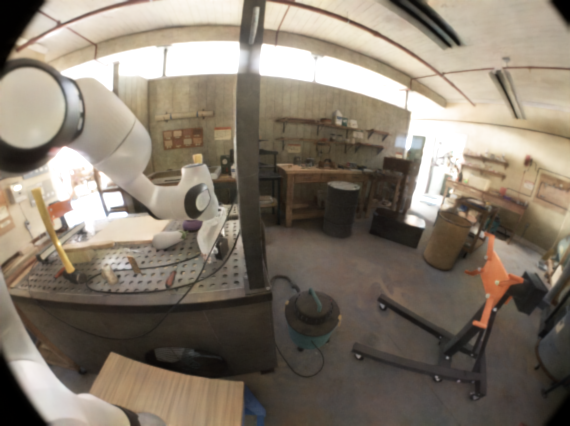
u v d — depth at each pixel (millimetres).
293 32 1998
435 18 790
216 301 445
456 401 490
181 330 452
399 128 3474
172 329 439
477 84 2078
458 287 1438
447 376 591
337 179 2655
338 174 2627
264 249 1049
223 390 298
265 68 3491
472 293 1316
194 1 1051
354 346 901
